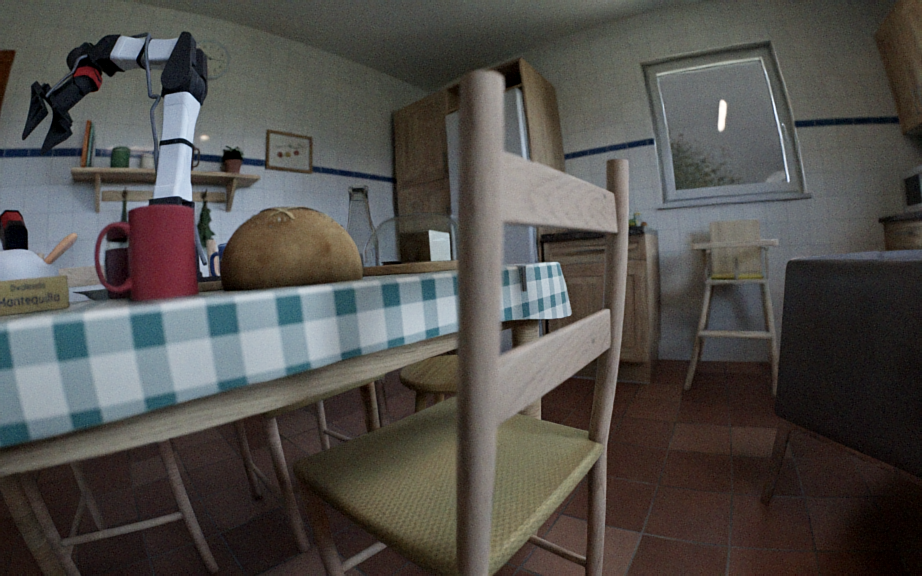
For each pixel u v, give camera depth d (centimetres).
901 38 76.6
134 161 141.3
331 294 32.3
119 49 41.4
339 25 210.6
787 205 166.8
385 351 45.6
